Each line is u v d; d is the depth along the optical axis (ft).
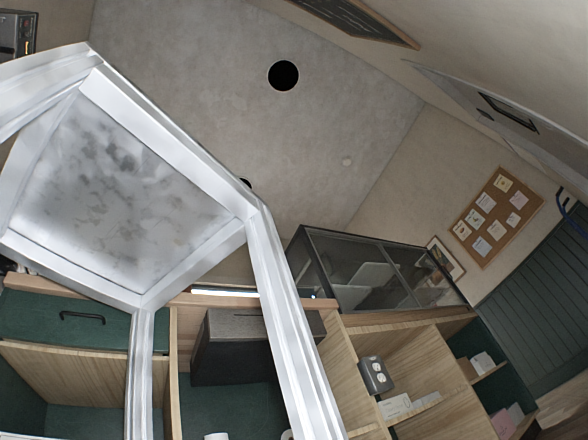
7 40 1.637
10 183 0.912
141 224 1.454
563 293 5.356
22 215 1.144
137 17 5.979
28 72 0.469
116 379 2.055
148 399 1.370
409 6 2.170
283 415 3.525
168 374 1.997
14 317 1.481
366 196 13.573
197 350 2.762
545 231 6.057
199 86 8.024
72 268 1.446
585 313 4.716
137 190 1.307
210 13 6.566
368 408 2.388
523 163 6.795
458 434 2.937
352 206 13.790
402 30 3.096
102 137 1.065
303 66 8.479
